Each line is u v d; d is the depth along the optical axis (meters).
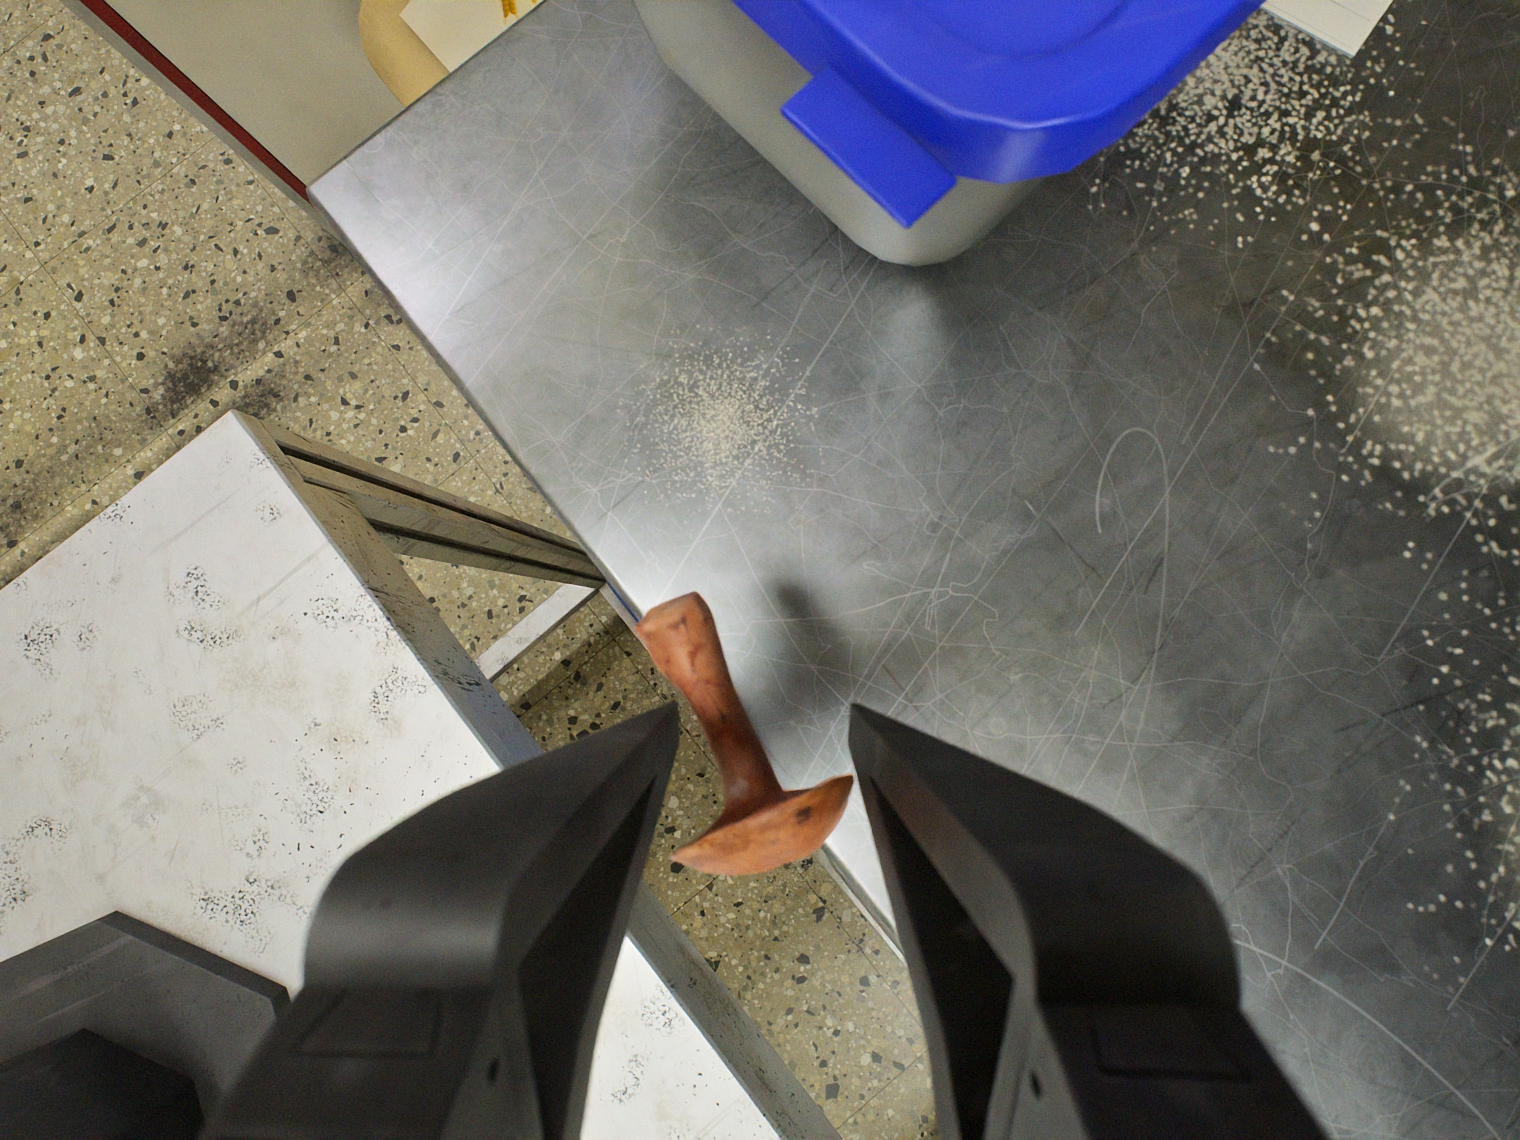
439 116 0.230
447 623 1.124
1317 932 0.192
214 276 1.208
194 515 0.312
